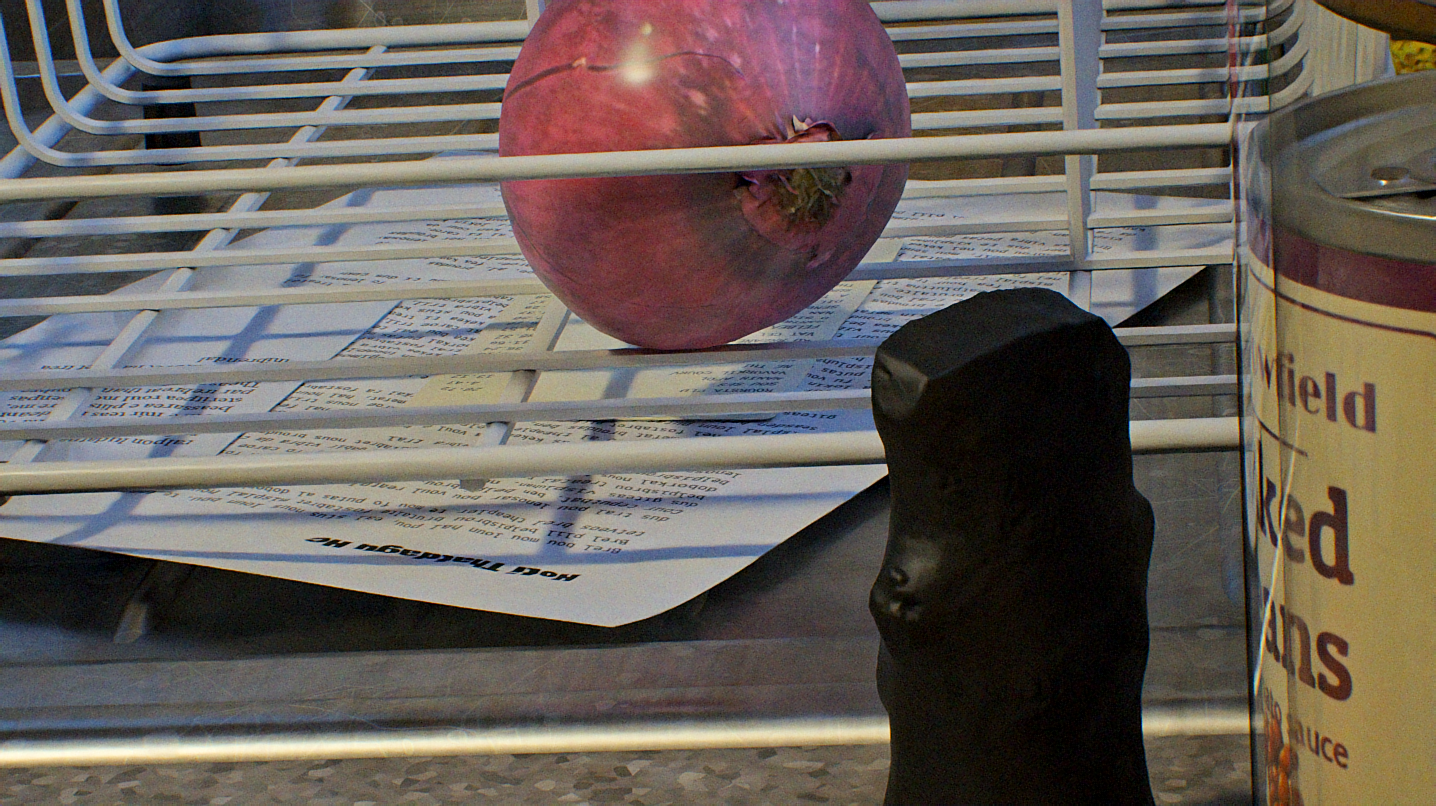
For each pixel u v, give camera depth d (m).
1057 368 0.486
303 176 0.624
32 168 0.975
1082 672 0.489
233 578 0.669
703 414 0.662
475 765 0.570
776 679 0.587
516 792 0.559
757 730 0.570
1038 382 0.484
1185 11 1.022
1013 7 0.955
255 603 0.656
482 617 0.642
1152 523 0.505
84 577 0.675
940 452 0.477
